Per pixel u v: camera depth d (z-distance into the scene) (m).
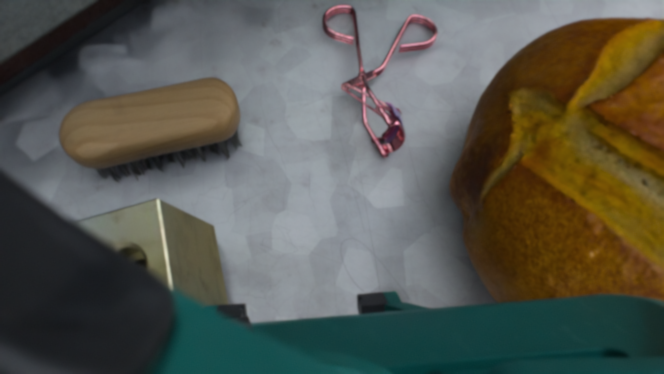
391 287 0.299
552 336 0.134
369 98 0.346
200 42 0.361
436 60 0.358
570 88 0.242
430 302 0.296
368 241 0.309
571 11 0.375
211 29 0.365
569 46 0.259
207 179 0.323
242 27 0.366
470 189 0.257
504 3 0.377
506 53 0.361
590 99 0.238
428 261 0.305
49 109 0.340
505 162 0.244
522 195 0.234
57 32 0.371
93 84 0.347
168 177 0.323
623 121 0.225
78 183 0.321
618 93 0.231
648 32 0.258
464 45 0.363
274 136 0.334
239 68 0.353
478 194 0.252
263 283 0.299
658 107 0.225
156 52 0.357
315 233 0.311
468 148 0.267
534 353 0.126
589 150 0.231
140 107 0.296
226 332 0.053
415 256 0.306
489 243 0.246
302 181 0.323
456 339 0.136
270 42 0.362
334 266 0.303
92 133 0.289
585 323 0.141
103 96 0.344
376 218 0.315
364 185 0.323
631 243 0.213
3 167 0.324
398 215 0.316
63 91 0.345
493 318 0.148
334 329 0.146
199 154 0.322
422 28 0.368
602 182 0.223
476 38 0.365
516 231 0.234
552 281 0.227
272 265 0.303
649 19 0.267
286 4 0.374
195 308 0.054
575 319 0.144
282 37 0.363
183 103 0.297
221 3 0.374
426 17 0.364
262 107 0.342
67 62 0.353
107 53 0.357
